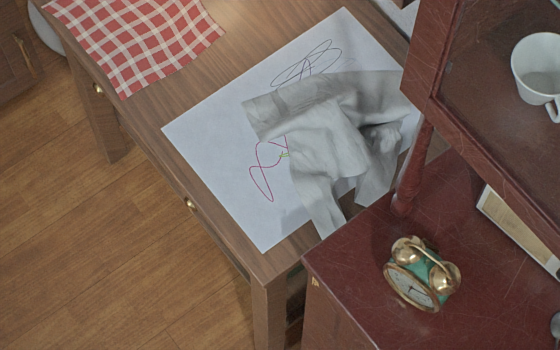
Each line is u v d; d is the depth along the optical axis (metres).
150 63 1.905
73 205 2.566
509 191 1.170
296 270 2.249
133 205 2.567
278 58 1.911
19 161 2.614
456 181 1.660
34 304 2.463
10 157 2.619
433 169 1.668
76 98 2.688
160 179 2.595
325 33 1.933
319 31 1.935
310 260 1.605
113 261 2.507
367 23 1.942
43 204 2.567
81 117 2.665
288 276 2.249
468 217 1.635
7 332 2.436
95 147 2.631
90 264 2.504
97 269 2.499
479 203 1.615
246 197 1.799
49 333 2.435
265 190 1.804
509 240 1.619
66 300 2.468
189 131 1.850
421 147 1.406
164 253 2.516
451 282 1.459
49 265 2.503
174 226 2.544
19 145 2.633
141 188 2.585
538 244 1.550
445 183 1.658
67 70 2.721
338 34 1.932
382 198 1.648
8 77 2.526
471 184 1.658
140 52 1.915
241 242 1.765
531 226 1.177
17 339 2.429
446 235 1.623
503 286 1.589
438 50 1.111
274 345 2.283
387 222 1.631
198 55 1.914
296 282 2.279
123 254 2.515
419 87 1.206
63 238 2.531
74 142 2.636
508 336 1.557
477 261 1.605
